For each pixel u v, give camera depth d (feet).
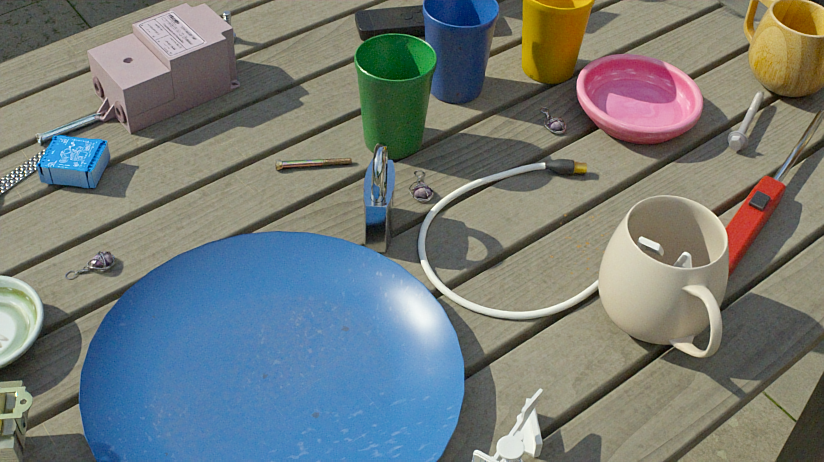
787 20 3.324
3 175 2.907
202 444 2.266
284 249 2.653
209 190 2.882
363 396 2.377
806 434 4.243
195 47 3.034
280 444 2.274
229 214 2.814
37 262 2.689
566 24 3.098
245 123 3.102
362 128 3.099
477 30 2.974
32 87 3.216
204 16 3.156
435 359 2.414
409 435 2.270
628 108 3.170
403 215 2.830
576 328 2.556
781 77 3.190
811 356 5.614
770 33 3.163
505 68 3.346
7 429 2.093
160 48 3.026
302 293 2.596
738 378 2.452
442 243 2.757
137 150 3.012
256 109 3.153
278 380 2.402
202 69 3.083
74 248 2.704
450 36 2.993
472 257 2.723
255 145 3.028
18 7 7.996
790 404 5.370
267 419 2.321
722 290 2.389
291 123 3.107
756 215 2.767
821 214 2.889
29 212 2.799
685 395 2.412
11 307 2.502
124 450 2.205
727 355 2.503
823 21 3.241
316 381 2.403
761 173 3.010
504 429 2.333
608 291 2.453
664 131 2.986
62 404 2.349
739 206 2.901
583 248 2.759
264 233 2.672
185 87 3.081
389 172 2.694
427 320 2.494
